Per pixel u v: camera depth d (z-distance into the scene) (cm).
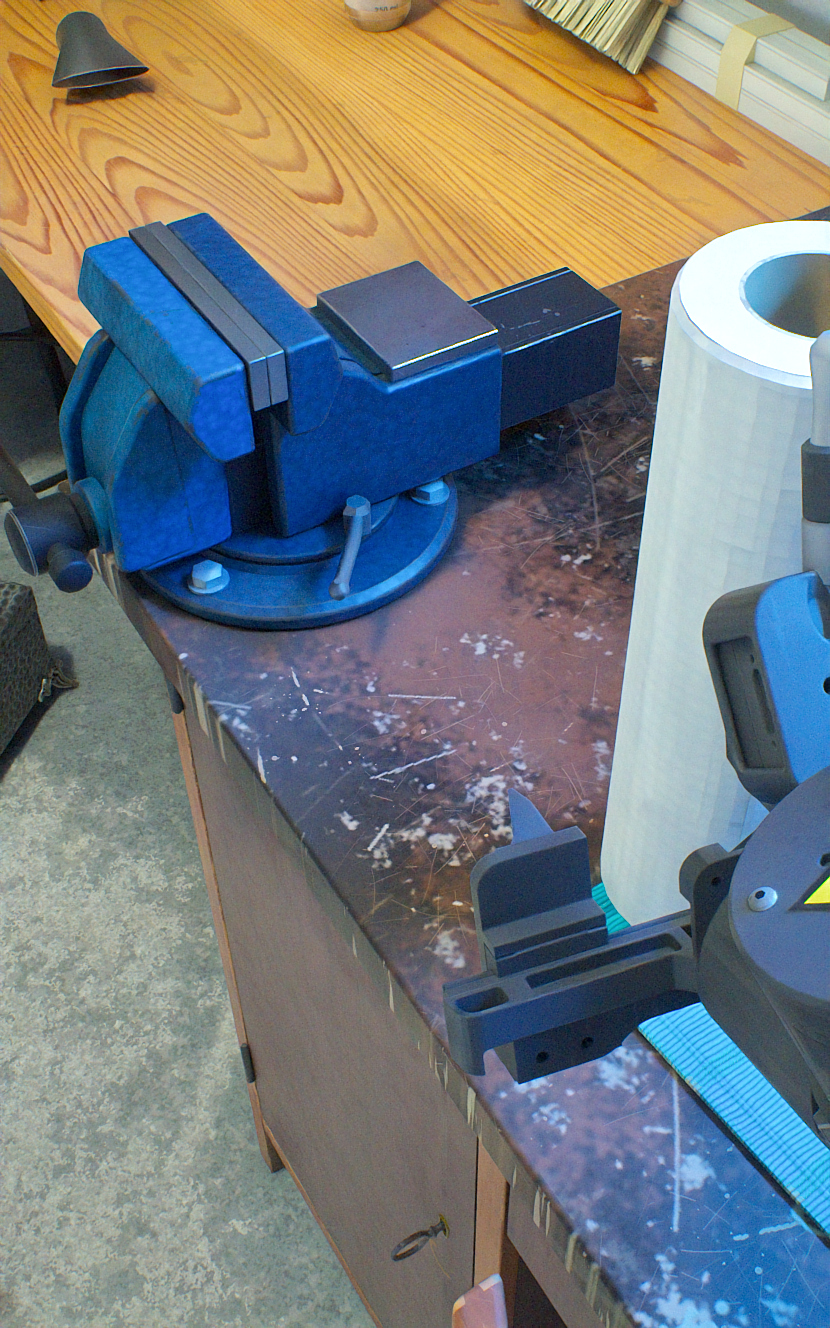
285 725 64.6
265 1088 114.9
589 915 35.8
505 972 35.4
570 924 35.6
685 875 34.5
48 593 181.5
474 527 73.3
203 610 68.4
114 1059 138.2
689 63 110.4
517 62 113.8
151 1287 123.7
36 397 208.9
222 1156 131.5
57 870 153.0
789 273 41.3
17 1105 135.2
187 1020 140.8
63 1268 124.9
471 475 76.0
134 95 111.1
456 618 68.9
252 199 100.3
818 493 29.0
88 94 111.3
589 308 73.8
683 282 39.9
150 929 147.9
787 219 97.4
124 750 164.0
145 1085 136.3
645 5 108.8
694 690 46.0
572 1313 64.2
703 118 107.1
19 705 161.3
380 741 63.9
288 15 120.3
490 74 112.5
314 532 69.7
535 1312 79.9
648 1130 51.5
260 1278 124.1
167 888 151.3
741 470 39.5
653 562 44.7
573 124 106.8
